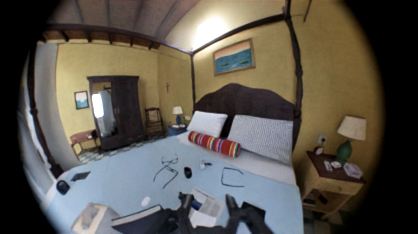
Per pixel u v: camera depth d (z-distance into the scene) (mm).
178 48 1095
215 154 764
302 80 499
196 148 878
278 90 691
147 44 2161
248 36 728
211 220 209
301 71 438
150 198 318
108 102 1454
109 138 1514
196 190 400
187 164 631
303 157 561
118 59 1719
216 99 1169
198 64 1371
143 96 2607
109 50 1419
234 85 947
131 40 1631
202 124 1112
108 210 124
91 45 954
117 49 1594
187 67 1587
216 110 1196
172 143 998
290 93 612
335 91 280
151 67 2631
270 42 598
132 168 521
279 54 582
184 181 465
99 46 1147
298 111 529
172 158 706
